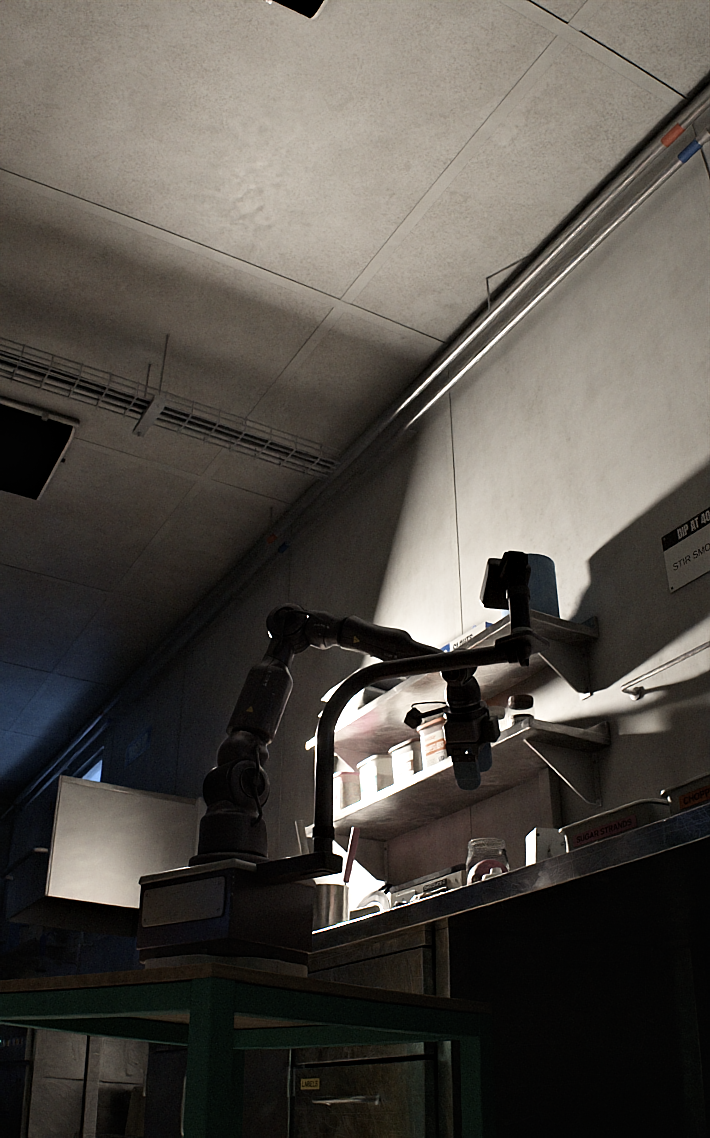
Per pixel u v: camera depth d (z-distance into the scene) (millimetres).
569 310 2994
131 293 3341
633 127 2741
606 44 2512
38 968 5355
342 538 4001
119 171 2896
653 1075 1728
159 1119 2403
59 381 3313
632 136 2769
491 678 2729
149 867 4240
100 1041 3072
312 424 3965
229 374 3706
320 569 4111
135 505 4473
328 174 2915
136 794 4356
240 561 4887
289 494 4393
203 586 5120
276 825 3862
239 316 3441
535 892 1391
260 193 2977
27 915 4601
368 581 3709
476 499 3195
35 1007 1240
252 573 4787
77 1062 3731
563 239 2898
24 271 3242
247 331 3507
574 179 2913
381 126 2764
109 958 5255
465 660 1400
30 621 5486
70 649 5789
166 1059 2457
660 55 2531
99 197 2980
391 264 3229
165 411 3443
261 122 2753
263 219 3066
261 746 1583
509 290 3279
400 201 3002
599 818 1344
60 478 4291
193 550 4811
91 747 6658
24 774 7857
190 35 2506
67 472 4252
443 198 2989
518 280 3244
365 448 4027
